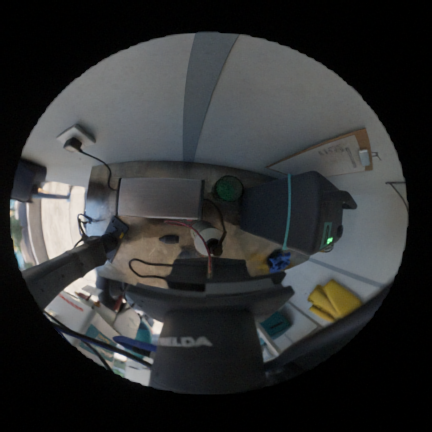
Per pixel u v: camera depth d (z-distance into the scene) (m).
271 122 0.117
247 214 0.321
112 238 0.261
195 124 0.148
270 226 0.220
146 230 0.310
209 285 0.053
